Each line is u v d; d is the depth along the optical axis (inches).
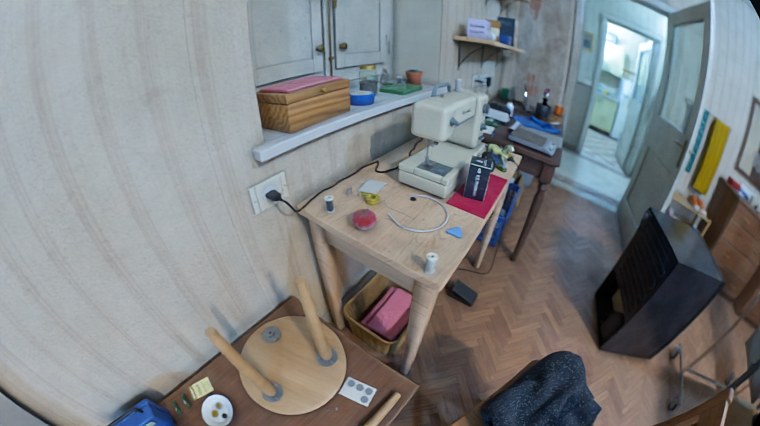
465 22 48.77
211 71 17.49
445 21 42.24
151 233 18.15
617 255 60.37
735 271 26.84
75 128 9.64
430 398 37.52
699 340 27.87
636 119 94.76
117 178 14.10
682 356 25.37
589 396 18.23
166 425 16.94
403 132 45.92
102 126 11.62
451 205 31.33
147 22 10.89
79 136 10.16
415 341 32.13
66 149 9.46
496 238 64.62
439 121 27.05
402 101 38.89
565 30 60.71
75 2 4.87
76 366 11.44
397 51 50.57
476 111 34.00
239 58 18.95
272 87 27.09
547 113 64.87
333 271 38.45
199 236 22.67
